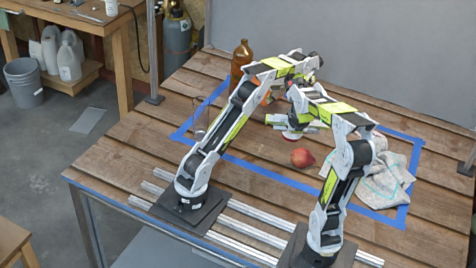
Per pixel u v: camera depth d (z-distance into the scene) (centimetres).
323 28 179.7
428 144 165.4
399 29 165.3
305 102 111.8
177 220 128.5
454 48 159.3
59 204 249.9
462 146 165.7
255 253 122.6
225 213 135.0
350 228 133.1
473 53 156.8
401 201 139.0
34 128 298.1
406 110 181.2
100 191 138.3
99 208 249.9
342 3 169.7
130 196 135.1
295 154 148.2
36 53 314.2
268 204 138.7
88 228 158.5
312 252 115.2
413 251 127.5
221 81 188.4
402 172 151.1
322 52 186.3
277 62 133.0
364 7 166.8
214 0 194.9
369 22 169.5
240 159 153.2
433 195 145.2
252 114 172.6
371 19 168.4
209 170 126.1
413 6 158.0
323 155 157.2
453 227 135.0
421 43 164.1
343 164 94.7
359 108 180.0
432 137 168.8
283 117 130.0
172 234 134.3
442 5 152.5
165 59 279.0
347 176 96.3
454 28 155.1
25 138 289.9
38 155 278.7
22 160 274.3
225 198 136.0
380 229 133.3
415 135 169.0
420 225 135.1
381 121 174.4
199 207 129.7
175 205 130.7
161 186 141.6
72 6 244.1
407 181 147.8
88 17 233.2
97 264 173.6
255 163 152.2
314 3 175.2
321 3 173.9
